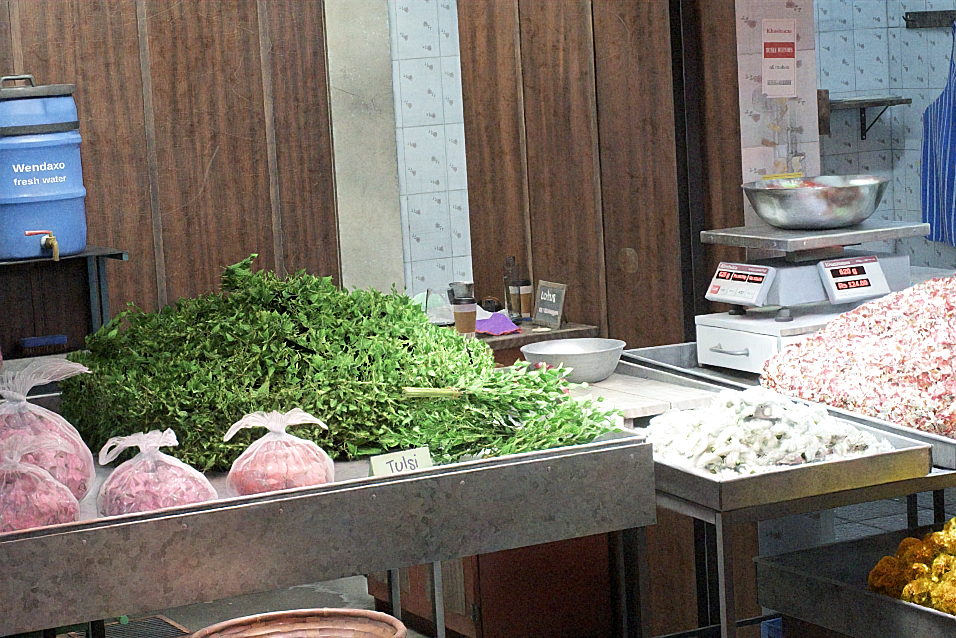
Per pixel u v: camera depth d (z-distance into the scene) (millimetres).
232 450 4438
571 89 6540
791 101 5907
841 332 5126
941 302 4981
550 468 4282
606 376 5378
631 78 6262
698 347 5685
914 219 8961
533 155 6766
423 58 8099
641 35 6196
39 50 7479
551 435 4372
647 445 4373
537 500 4275
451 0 8129
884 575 4518
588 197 6523
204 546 3986
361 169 8002
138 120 7648
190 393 4452
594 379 5353
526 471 4260
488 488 4227
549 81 6642
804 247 5429
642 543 4405
